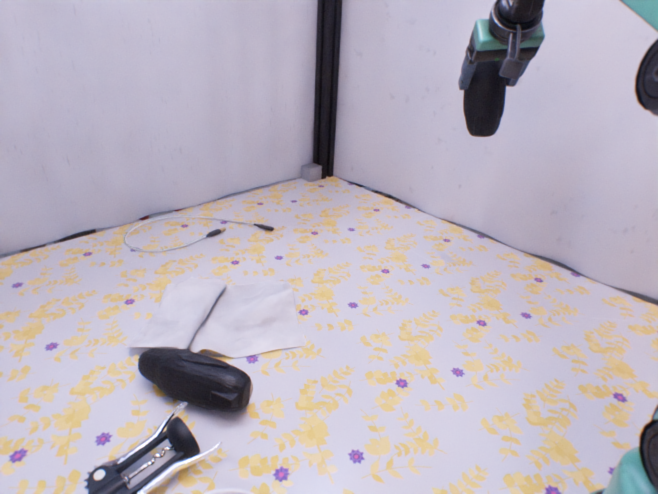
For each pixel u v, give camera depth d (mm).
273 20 955
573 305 703
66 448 451
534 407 520
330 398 520
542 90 747
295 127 1099
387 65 973
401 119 994
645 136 659
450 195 941
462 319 661
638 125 664
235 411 483
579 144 736
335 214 972
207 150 956
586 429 495
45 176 776
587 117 716
